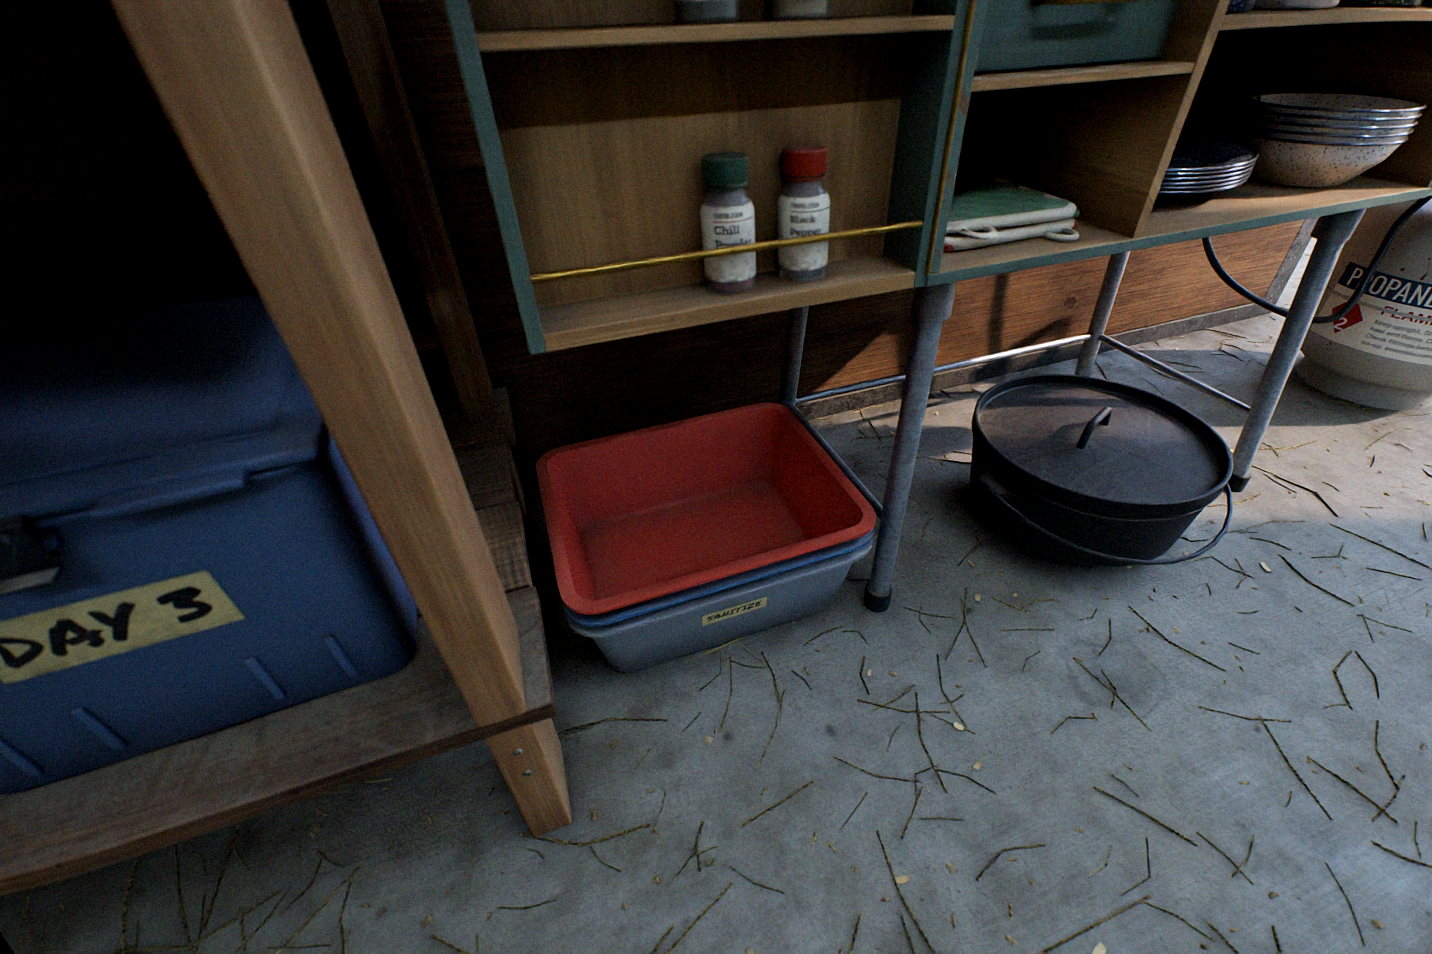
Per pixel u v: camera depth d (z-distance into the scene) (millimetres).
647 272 505
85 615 383
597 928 536
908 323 1136
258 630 437
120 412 403
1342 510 944
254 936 537
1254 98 762
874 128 505
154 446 371
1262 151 725
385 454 329
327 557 425
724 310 488
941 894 551
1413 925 525
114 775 452
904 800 616
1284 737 662
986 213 603
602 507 888
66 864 407
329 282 275
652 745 668
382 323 315
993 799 615
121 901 560
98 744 440
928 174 488
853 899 549
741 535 870
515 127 417
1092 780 628
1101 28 504
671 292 507
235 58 226
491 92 402
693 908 546
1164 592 823
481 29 382
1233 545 890
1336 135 671
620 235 481
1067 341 1132
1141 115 567
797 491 877
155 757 462
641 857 580
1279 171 726
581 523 881
